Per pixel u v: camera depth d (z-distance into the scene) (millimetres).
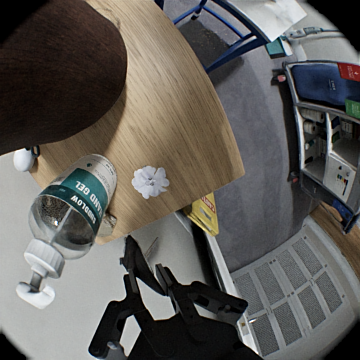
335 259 989
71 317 119
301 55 514
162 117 169
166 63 131
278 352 588
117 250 348
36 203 92
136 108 158
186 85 150
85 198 107
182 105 164
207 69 547
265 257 2142
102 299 206
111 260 306
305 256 1635
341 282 719
